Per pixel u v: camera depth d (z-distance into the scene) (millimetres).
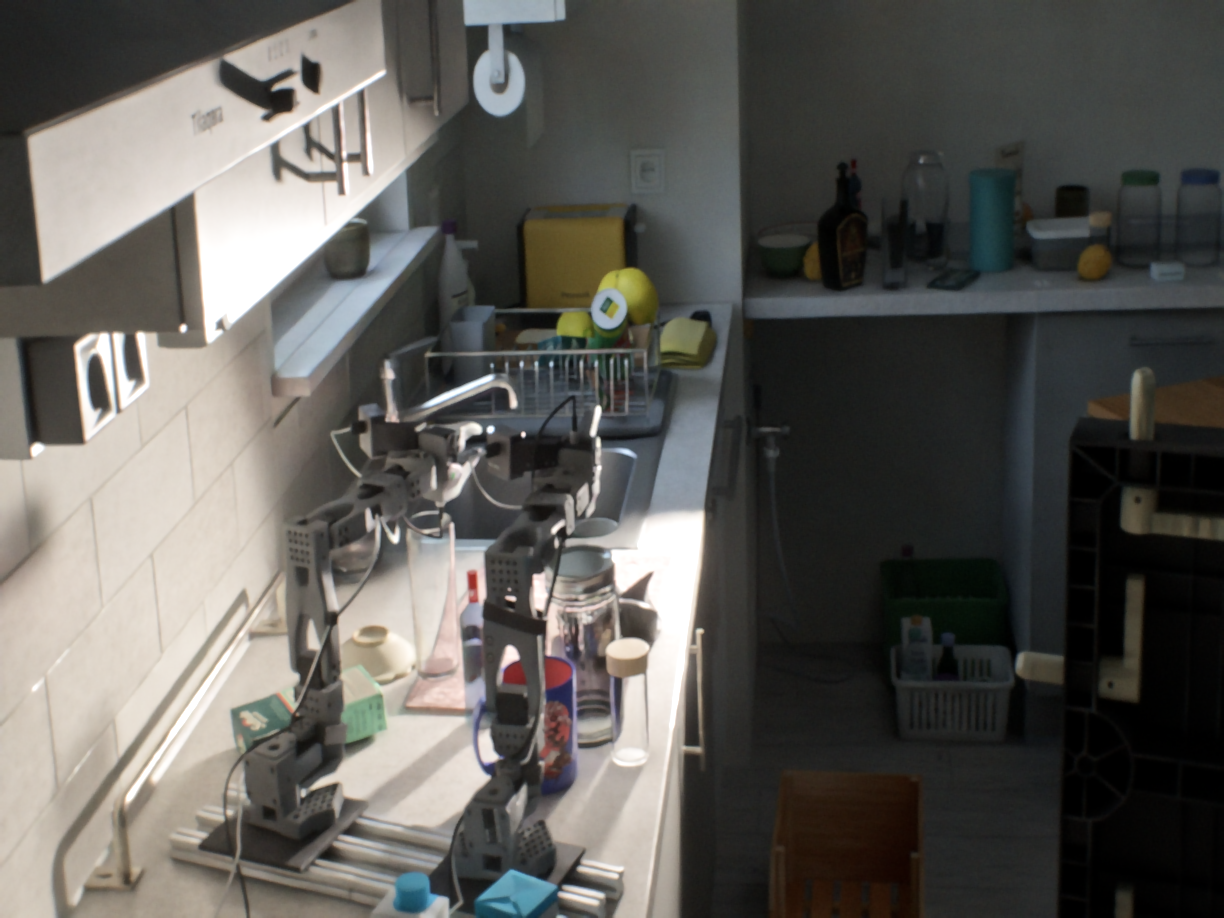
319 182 1600
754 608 4382
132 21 869
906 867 3608
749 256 4312
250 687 2256
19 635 1696
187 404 2164
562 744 1959
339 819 1877
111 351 1438
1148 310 3863
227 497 2307
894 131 4433
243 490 2373
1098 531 1892
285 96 986
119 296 1327
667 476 2896
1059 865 1994
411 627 2399
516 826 1746
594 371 3359
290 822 1841
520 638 1768
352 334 2755
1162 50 4312
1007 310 3870
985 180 3988
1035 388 3937
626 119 3856
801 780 3606
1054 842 3783
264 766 1833
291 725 1908
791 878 3642
